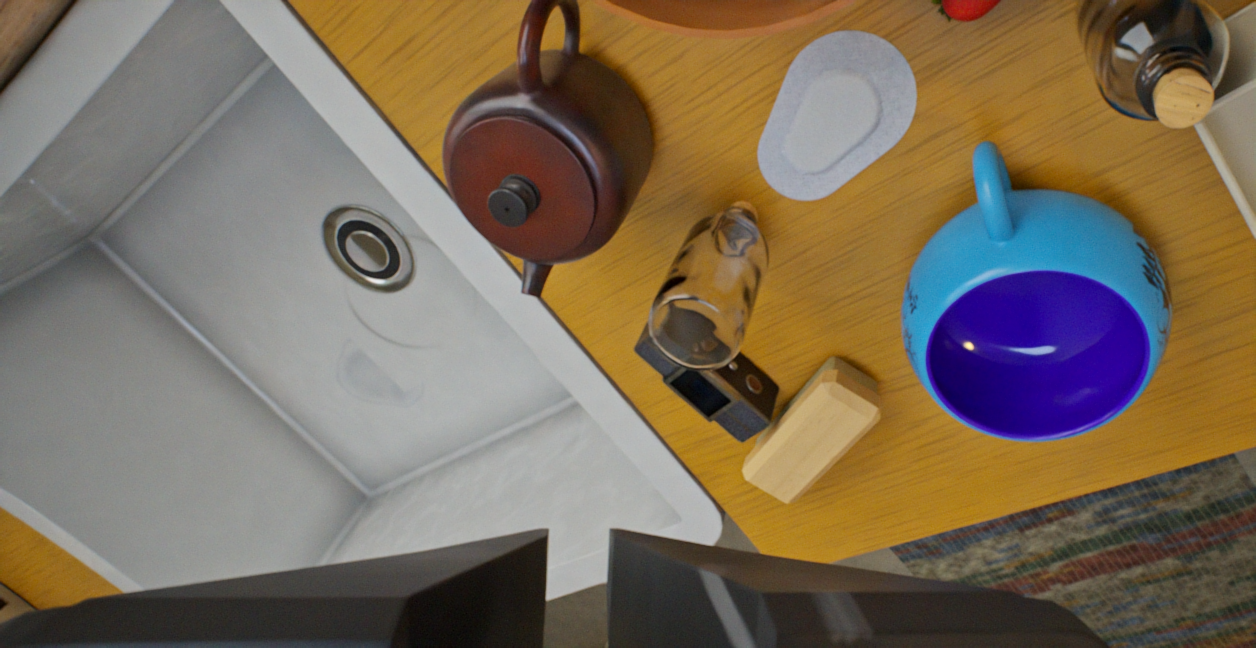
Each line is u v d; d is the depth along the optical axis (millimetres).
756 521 543
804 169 389
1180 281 386
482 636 87
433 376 858
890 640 63
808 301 434
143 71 477
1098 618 1828
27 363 764
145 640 55
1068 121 355
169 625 57
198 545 828
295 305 839
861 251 411
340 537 949
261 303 847
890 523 518
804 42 358
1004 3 333
